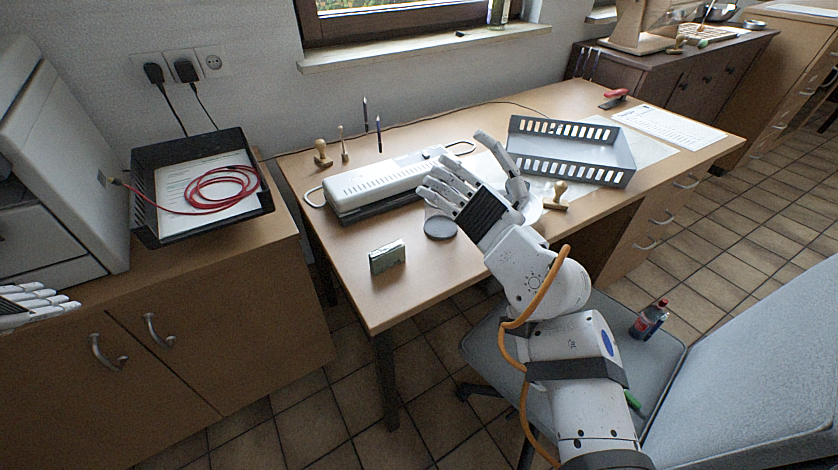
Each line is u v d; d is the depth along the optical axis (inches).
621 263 55.67
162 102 36.66
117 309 27.50
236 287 32.41
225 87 38.84
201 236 31.50
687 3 58.33
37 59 27.53
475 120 48.46
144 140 37.83
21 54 25.31
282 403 47.46
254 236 31.58
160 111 37.03
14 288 19.54
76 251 25.17
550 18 57.64
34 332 24.93
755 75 77.44
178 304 30.18
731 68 70.95
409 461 42.62
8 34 28.72
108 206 29.02
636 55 57.55
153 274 28.14
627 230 46.65
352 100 47.70
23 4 28.21
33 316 18.41
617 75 58.69
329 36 44.18
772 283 64.37
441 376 50.48
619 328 36.23
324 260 51.38
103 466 37.44
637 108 51.87
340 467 42.08
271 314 37.08
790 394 16.93
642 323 33.57
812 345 18.00
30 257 23.92
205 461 42.44
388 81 48.86
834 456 15.17
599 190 36.30
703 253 69.87
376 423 45.75
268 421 45.78
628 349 34.34
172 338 31.82
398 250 27.07
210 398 40.08
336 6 236.64
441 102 56.02
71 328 26.48
